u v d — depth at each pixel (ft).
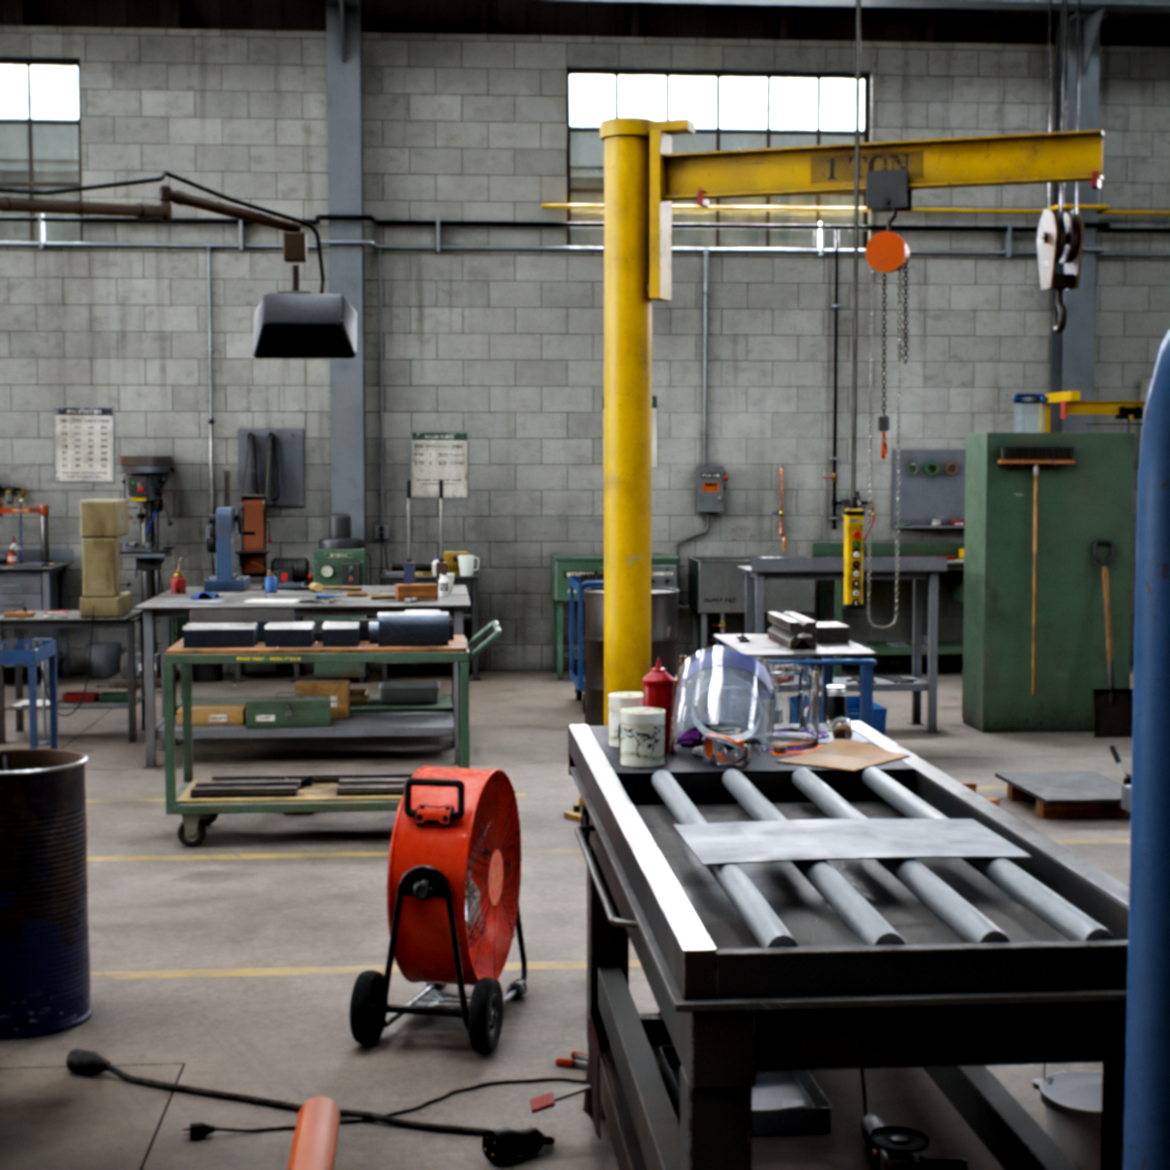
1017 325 48.901
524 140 47.522
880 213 48.398
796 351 48.474
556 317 47.905
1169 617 3.280
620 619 28.247
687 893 11.508
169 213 16.023
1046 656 37.506
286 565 46.546
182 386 47.259
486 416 47.938
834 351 48.332
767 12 48.250
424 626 26.686
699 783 14.472
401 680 46.310
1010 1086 16.429
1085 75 47.581
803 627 28.183
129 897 23.489
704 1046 9.340
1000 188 48.608
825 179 27.118
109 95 46.609
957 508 49.052
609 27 47.949
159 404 47.244
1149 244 49.036
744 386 48.428
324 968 20.218
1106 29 49.003
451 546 48.101
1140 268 49.061
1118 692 37.014
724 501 48.598
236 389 47.375
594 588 37.853
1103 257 48.960
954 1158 12.619
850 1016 9.526
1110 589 37.517
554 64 47.449
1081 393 48.158
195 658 26.139
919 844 11.517
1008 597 37.357
